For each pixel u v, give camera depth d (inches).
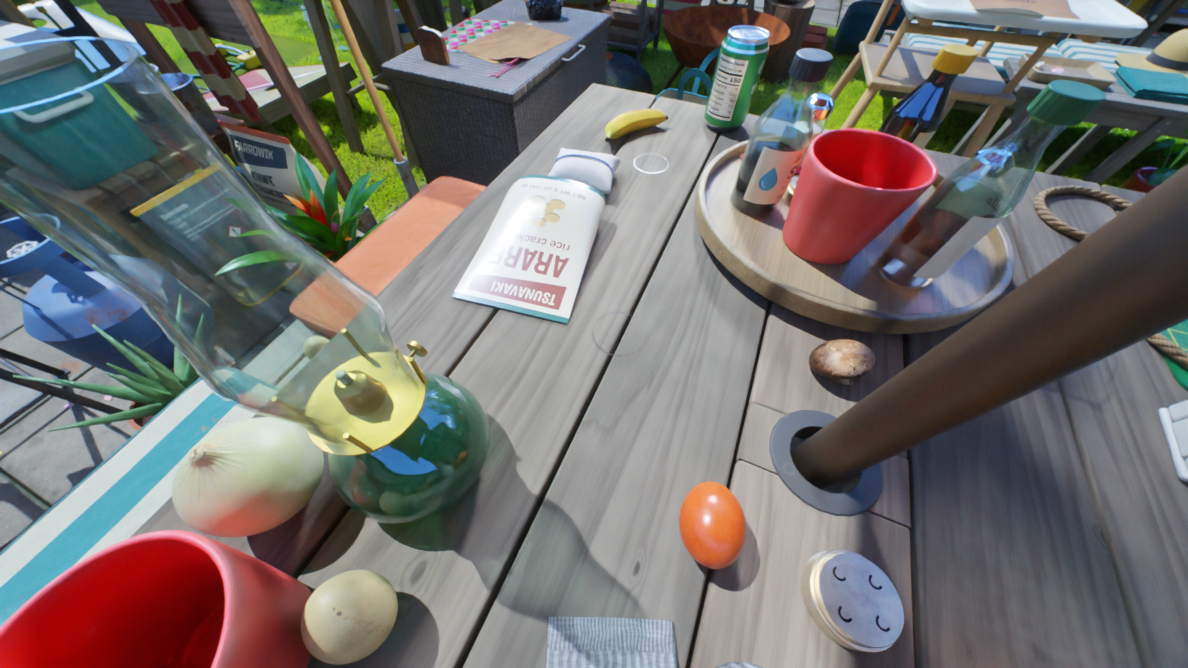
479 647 9.35
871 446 9.47
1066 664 9.25
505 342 14.57
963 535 10.85
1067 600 9.99
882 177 14.76
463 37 54.65
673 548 10.61
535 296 15.57
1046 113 10.04
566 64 54.67
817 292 14.72
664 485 11.58
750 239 16.45
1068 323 5.51
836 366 12.72
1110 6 34.47
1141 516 11.17
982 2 34.95
